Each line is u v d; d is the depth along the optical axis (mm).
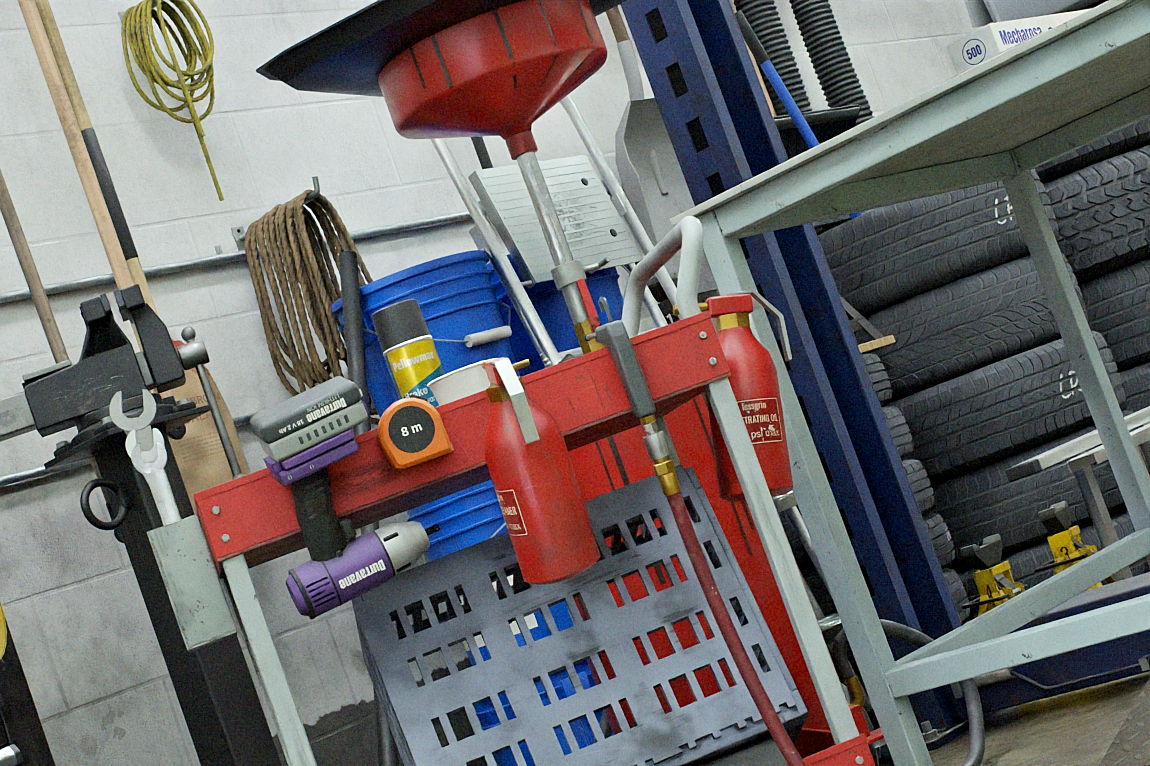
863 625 2773
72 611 3633
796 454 2793
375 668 2547
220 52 4282
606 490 3339
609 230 4248
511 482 2320
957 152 3213
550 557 2328
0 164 3813
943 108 2573
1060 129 3393
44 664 3563
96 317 3412
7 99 3868
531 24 3398
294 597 2319
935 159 3197
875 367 4541
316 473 2310
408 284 3874
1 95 3862
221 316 4071
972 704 3499
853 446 4092
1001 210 4824
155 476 2581
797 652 3362
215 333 4048
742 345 2567
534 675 2448
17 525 3608
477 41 3381
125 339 3440
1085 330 3442
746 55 4085
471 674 2446
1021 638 2627
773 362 2586
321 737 3931
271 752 3424
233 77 4287
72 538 3678
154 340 3452
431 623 2471
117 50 4091
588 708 2433
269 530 2340
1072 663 3687
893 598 3897
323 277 4093
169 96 4149
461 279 3913
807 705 3343
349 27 3352
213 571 2545
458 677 2444
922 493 4481
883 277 4817
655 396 2435
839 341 4071
